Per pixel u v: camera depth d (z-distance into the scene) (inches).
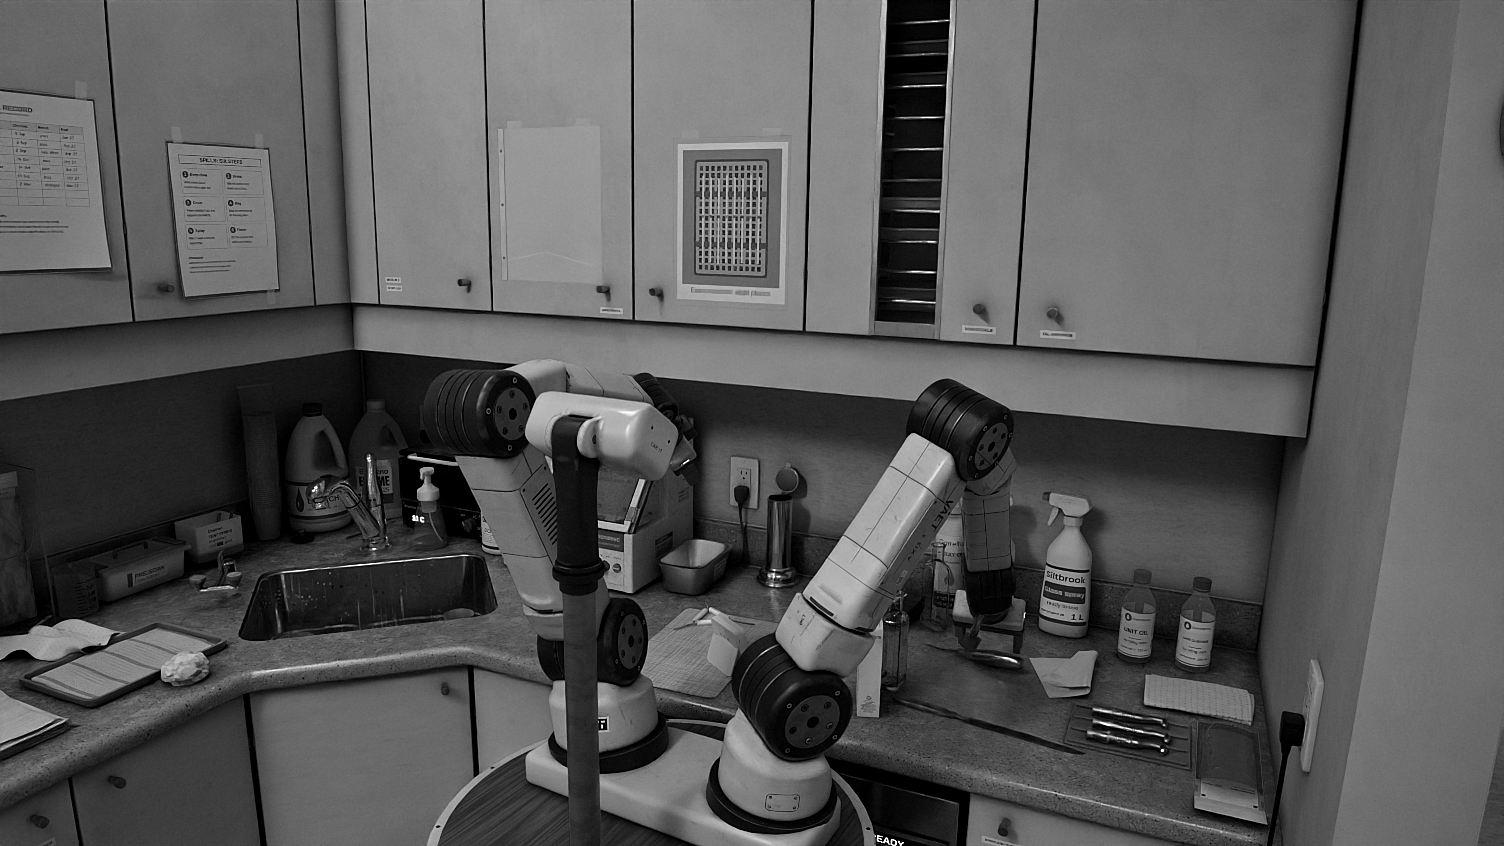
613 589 78.82
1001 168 58.75
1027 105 57.47
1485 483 31.97
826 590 45.53
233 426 88.64
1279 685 55.60
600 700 50.46
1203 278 55.09
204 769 61.72
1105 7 54.70
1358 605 36.72
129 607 73.26
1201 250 54.88
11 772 50.68
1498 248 30.67
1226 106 53.02
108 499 78.31
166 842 59.55
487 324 78.50
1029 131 58.42
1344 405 44.58
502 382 42.96
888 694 62.36
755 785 45.34
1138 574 66.58
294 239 77.45
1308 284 52.87
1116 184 56.17
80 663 62.94
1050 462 73.73
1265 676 62.53
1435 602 33.23
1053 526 74.49
